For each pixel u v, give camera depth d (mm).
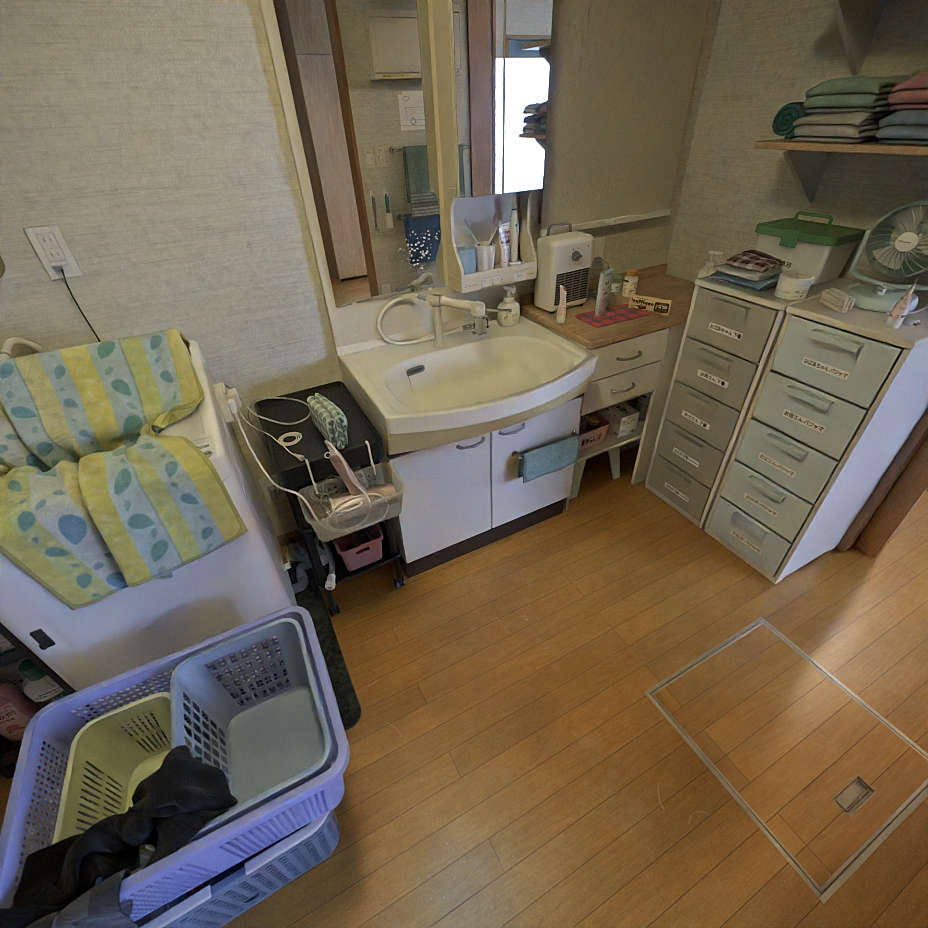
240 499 1104
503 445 1637
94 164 1124
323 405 1359
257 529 1186
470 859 1136
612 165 1744
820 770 1257
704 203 1914
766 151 1657
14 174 1072
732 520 1805
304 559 1827
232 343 1478
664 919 1040
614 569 1821
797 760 1278
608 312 1800
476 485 1681
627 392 1832
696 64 1691
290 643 1116
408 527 1632
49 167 1092
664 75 1655
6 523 875
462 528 1771
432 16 1257
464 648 1580
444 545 1775
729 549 1875
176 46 1085
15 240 1130
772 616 1632
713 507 1874
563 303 1695
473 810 1215
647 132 1740
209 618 1220
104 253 1219
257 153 1257
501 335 1737
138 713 1003
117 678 985
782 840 1143
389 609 1714
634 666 1507
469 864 1129
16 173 1073
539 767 1288
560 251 1674
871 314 1303
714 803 1207
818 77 1465
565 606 1696
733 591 1720
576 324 1723
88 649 1101
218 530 1076
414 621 1670
